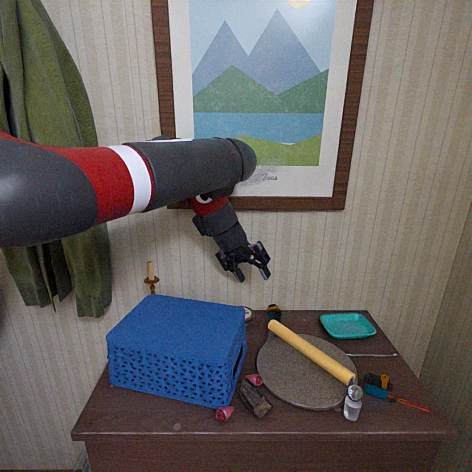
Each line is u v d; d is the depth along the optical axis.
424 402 0.606
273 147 0.735
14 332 0.942
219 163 0.476
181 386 0.593
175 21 0.641
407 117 0.724
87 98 0.690
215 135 0.724
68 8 0.641
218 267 0.865
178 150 0.414
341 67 0.674
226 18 0.639
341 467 0.597
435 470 0.935
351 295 0.903
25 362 0.985
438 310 0.924
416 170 0.770
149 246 0.840
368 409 0.590
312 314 0.894
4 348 0.964
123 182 0.339
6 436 1.110
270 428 0.551
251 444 0.571
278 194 0.778
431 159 0.760
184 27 0.645
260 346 0.760
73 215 0.300
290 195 0.779
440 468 0.913
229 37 0.652
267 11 0.635
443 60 0.681
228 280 0.881
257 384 0.633
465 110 0.719
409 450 0.580
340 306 0.916
